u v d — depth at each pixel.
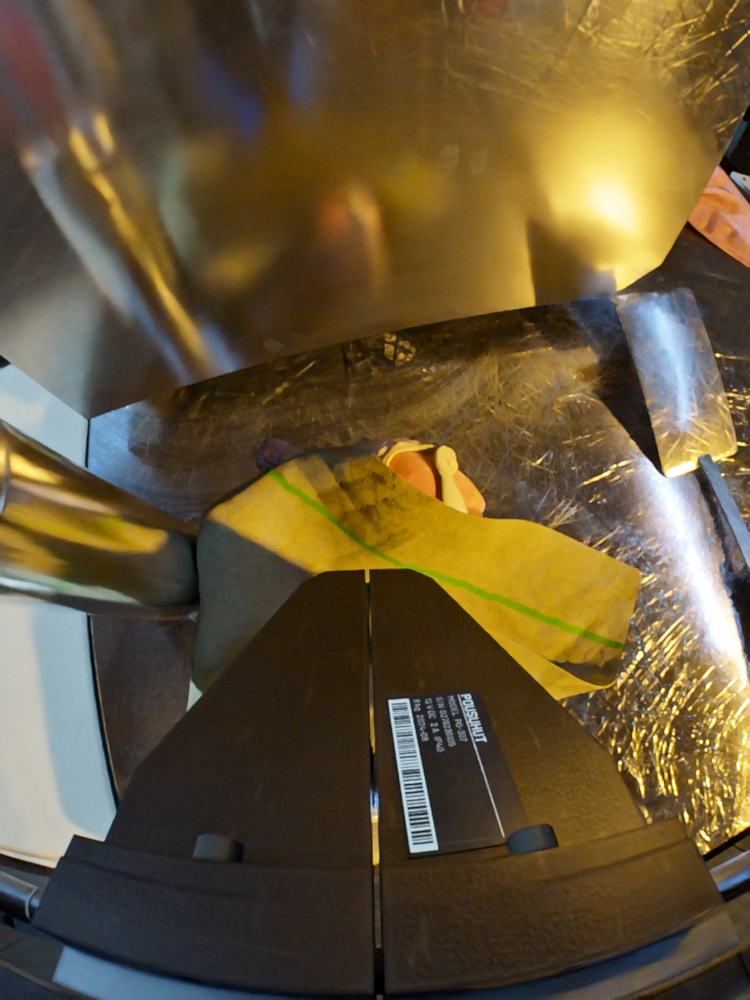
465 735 0.054
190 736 0.054
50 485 0.105
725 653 0.185
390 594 0.090
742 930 0.358
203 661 0.202
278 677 0.067
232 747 0.053
